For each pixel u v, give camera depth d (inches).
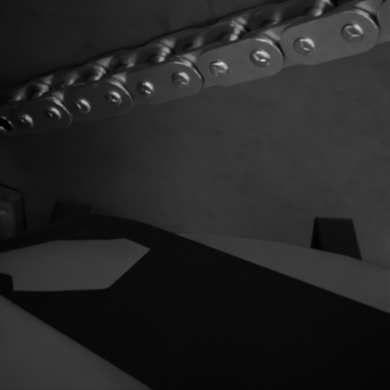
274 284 2.10
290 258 2.41
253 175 7.84
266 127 7.27
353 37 5.58
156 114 7.66
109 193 8.96
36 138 8.65
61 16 7.11
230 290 2.09
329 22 5.58
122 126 7.98
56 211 3.67
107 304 2.10
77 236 2.59
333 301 1.97
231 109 7.25
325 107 6.83
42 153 8.82
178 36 6.68
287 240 8.46
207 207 8.51
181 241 2.43
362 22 5.48
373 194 7.44
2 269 2.39
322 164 7.38
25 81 7.98
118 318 2.02
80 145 8.46
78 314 2.06
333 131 7.01
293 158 7.45
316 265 2.41
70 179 9.02
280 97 6.92
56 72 7.59
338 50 5.74
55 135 8.48
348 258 2.56
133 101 6.98
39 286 2.24
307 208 7.94
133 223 2.63
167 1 6.55
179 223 8.92
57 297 2.17
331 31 5.63
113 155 8.39
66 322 2.03
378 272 2.50
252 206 8.22
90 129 8.20
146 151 8.15
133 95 6.87
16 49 7.66
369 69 6.35
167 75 6.54
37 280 2.28
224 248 2.43
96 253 2.40
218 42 6.21
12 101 8.00
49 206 9.61
